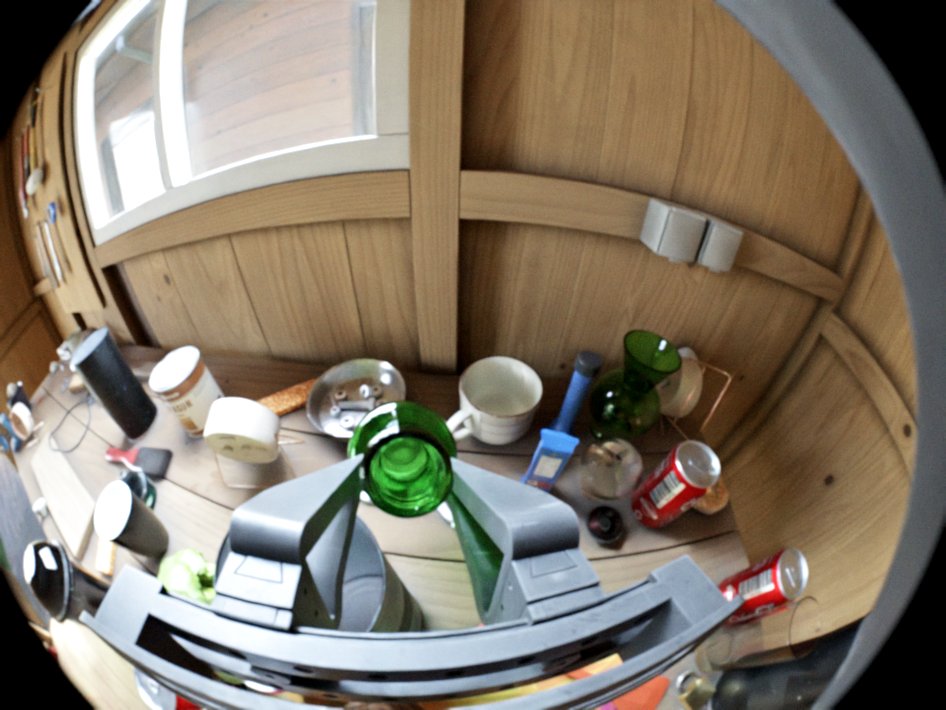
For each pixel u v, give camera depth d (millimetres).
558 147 315
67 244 297
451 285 412
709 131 255
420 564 285
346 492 96
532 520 67
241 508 56
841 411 310
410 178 320
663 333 482
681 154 289
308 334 537
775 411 540
